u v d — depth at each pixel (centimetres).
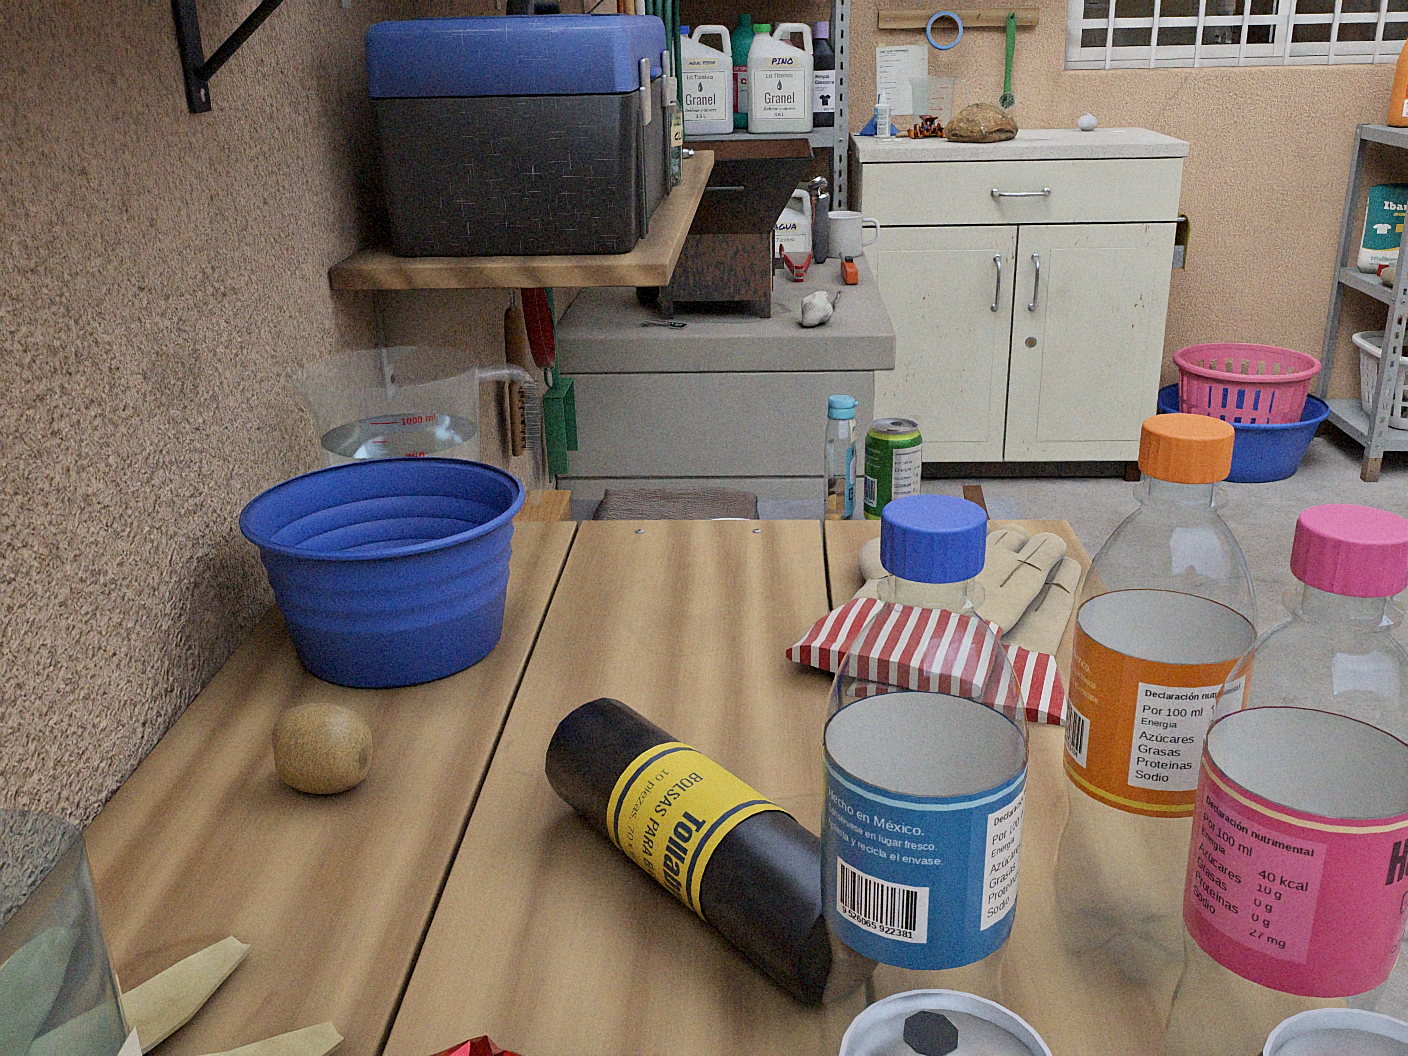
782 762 68.7
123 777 70.2
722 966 54.1
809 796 65.6
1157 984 52.5
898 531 38.1
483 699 75.7
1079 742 50.0
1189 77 354.6
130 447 71.1
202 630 79.9
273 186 91.6
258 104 89.0
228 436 83.8
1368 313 375.8
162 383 74.8
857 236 257.3
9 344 59.8
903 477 147.5
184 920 57.6
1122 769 48.6
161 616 74.6
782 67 331.6
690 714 73.6
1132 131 347.6
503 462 169.2
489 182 102.6
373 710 74.8
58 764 63.8
